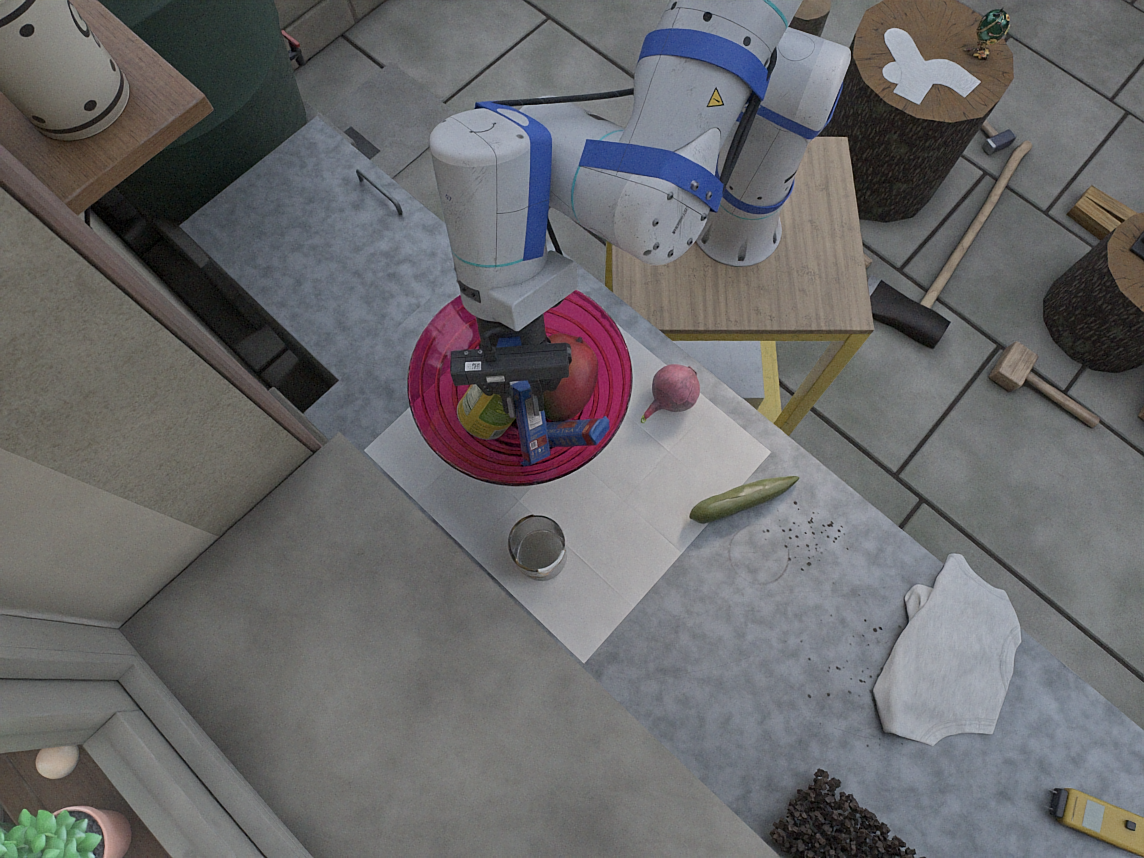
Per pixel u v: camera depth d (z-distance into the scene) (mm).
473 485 1139
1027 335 2164
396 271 1516
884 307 2150
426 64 2473
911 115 1872
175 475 728
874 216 2262
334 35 2482
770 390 1950
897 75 1907
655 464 1150
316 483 898
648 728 1032
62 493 622
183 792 718
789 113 1006
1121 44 2511
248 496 863
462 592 860
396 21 2532
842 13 2546
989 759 1018
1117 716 1034
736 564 1102
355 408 1178
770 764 1017
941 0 1992
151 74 762
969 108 1878
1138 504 2007
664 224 682
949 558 1104
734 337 1345
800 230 1376
